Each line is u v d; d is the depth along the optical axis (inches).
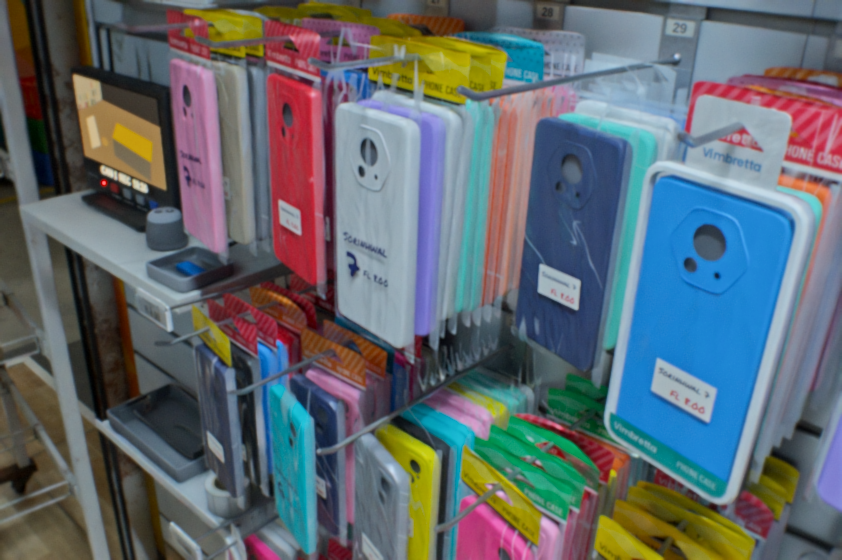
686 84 22.72
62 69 47.93
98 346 56.17
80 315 56.15
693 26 22.03
